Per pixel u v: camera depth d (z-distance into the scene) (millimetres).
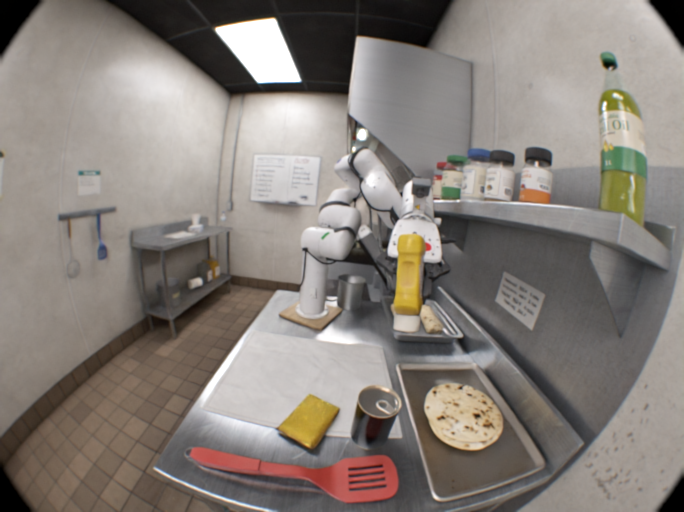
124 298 1437
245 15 1045
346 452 336
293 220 3001
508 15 401
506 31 451
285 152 2780
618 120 128
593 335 273
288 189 2892
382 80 807
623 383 169
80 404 698
